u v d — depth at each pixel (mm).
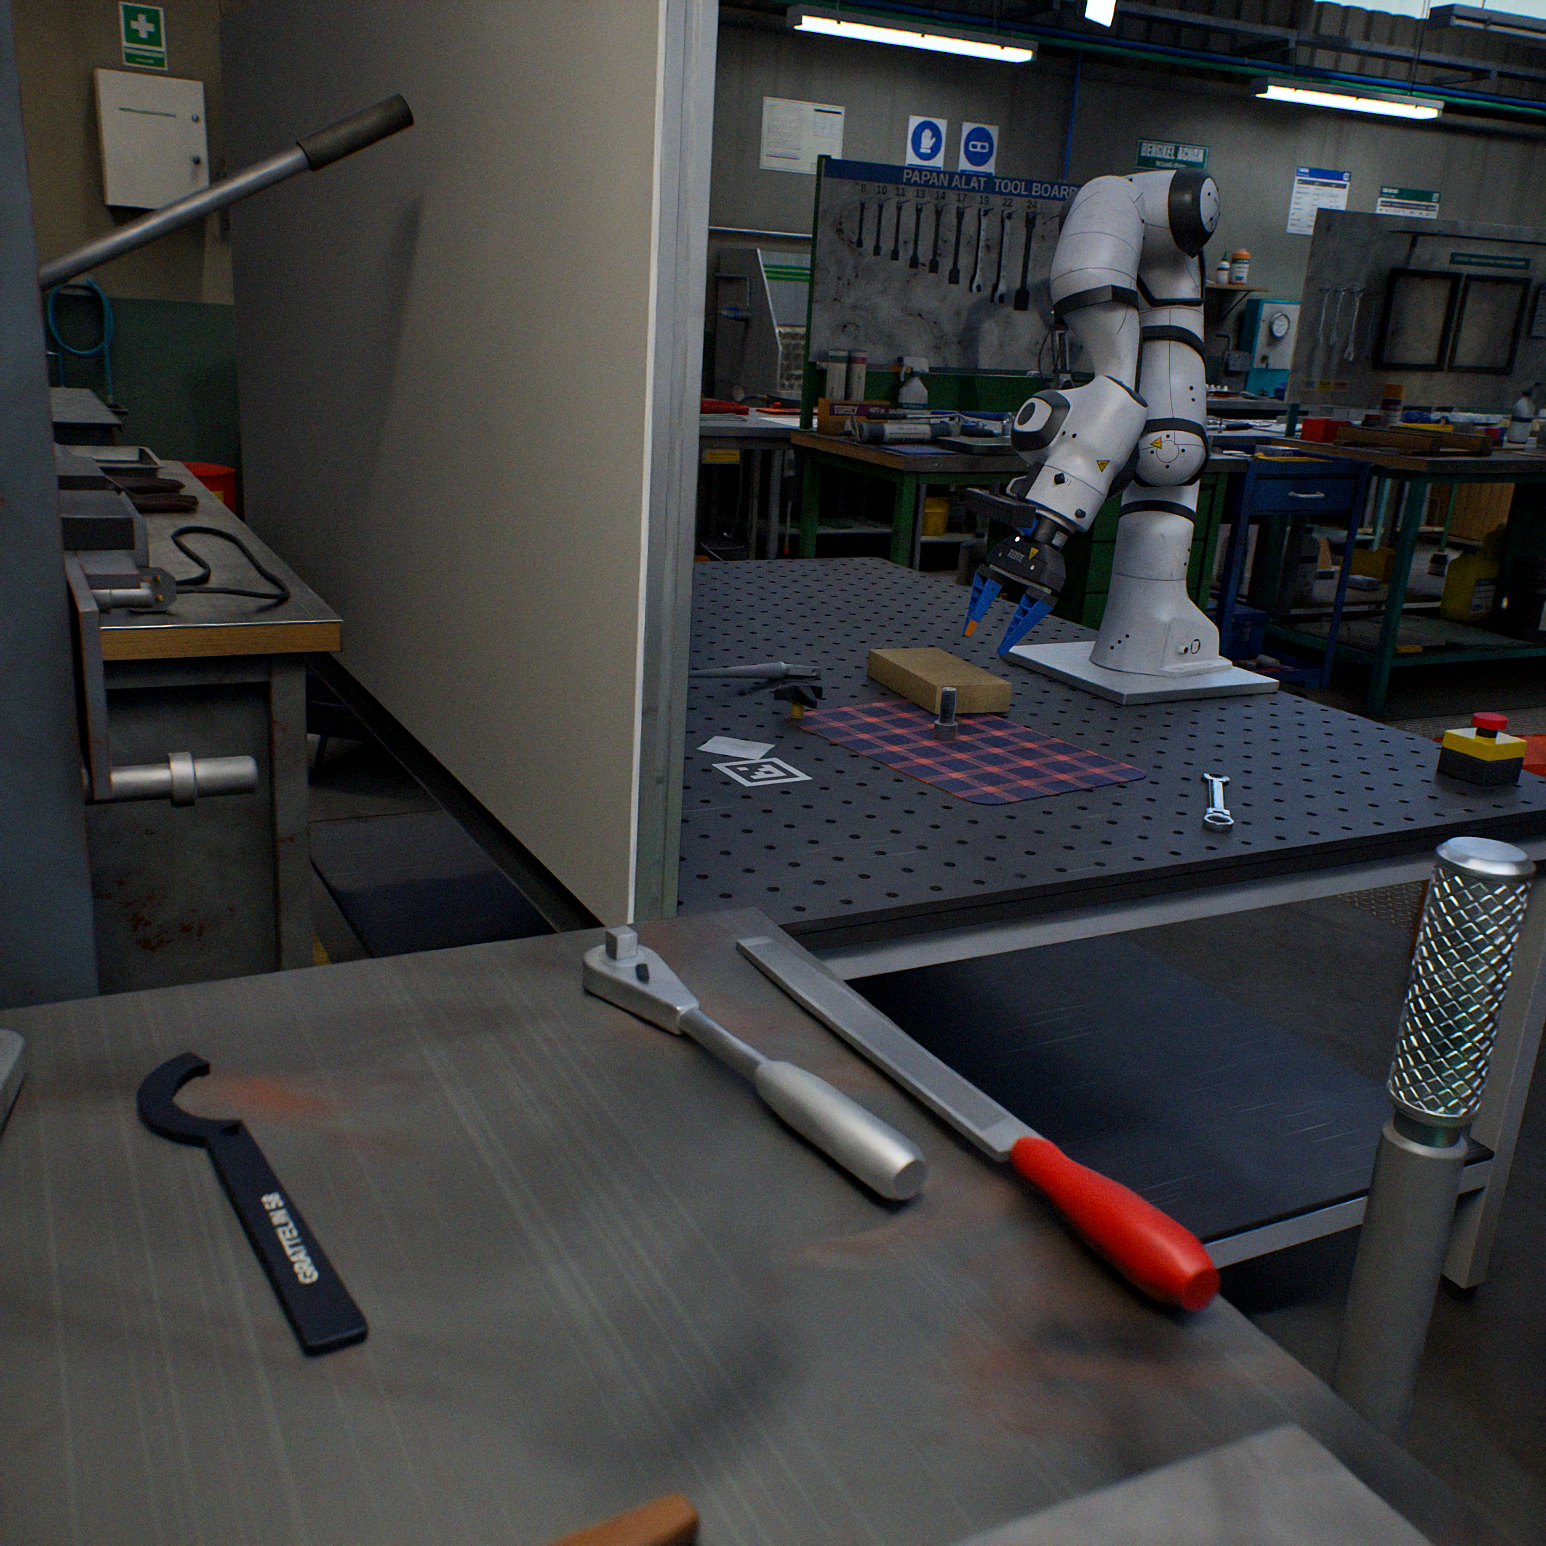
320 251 1998
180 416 6237
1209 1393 525
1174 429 2144
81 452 2934
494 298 1421
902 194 4455
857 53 7064
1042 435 1901
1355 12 8551
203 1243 569
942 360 4681
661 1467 476
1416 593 6352
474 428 1510
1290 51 8435
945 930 1457
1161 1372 534
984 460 4146
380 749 4152
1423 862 1768
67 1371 502
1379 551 6717
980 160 7506
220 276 6150
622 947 785
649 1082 702
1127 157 7881
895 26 6627
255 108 2259
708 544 6653
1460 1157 1128
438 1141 644
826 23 6492
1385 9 8636
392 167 1671
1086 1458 492
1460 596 5848
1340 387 5500
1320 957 3190
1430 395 5711
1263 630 5184
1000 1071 2136
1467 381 5775
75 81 5745
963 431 4623
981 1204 624
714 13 1083
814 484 4577
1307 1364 1944
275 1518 449
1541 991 1959
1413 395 5673
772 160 7030
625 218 1146
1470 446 5117
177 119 5791
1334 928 3349
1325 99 7775
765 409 5163
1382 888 3614
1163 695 2212
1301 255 8580
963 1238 601
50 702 861
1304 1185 1907
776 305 7215
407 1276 557
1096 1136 1985
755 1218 605
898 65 7171
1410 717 5222
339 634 1806
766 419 4882
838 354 4422
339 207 1889
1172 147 7981
